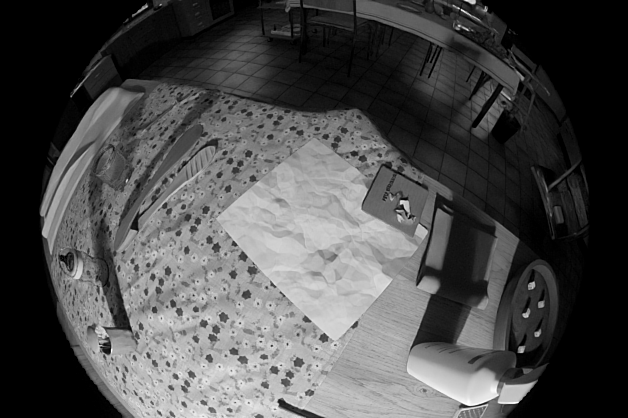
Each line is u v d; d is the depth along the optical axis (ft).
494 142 4.740
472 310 1.028
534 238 3.729
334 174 1.301
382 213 1.209
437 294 1.039
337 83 5.137
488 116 5.173
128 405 0.679
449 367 0.588
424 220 1.222
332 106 4.785
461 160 4.386
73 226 1.143
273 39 6.251
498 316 0.968
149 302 1.009
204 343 0.957
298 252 1.143
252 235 1.169
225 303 1.041
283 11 7.841
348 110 1.487
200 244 1.146
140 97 1.686
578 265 3.334
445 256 1.113
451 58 6.547
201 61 5.848
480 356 0.503
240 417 0.805
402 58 5.965
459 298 1.002
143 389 0.778
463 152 4.481
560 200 3.007
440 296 1.043
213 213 1.211
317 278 1.094
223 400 0.839
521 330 0.914
